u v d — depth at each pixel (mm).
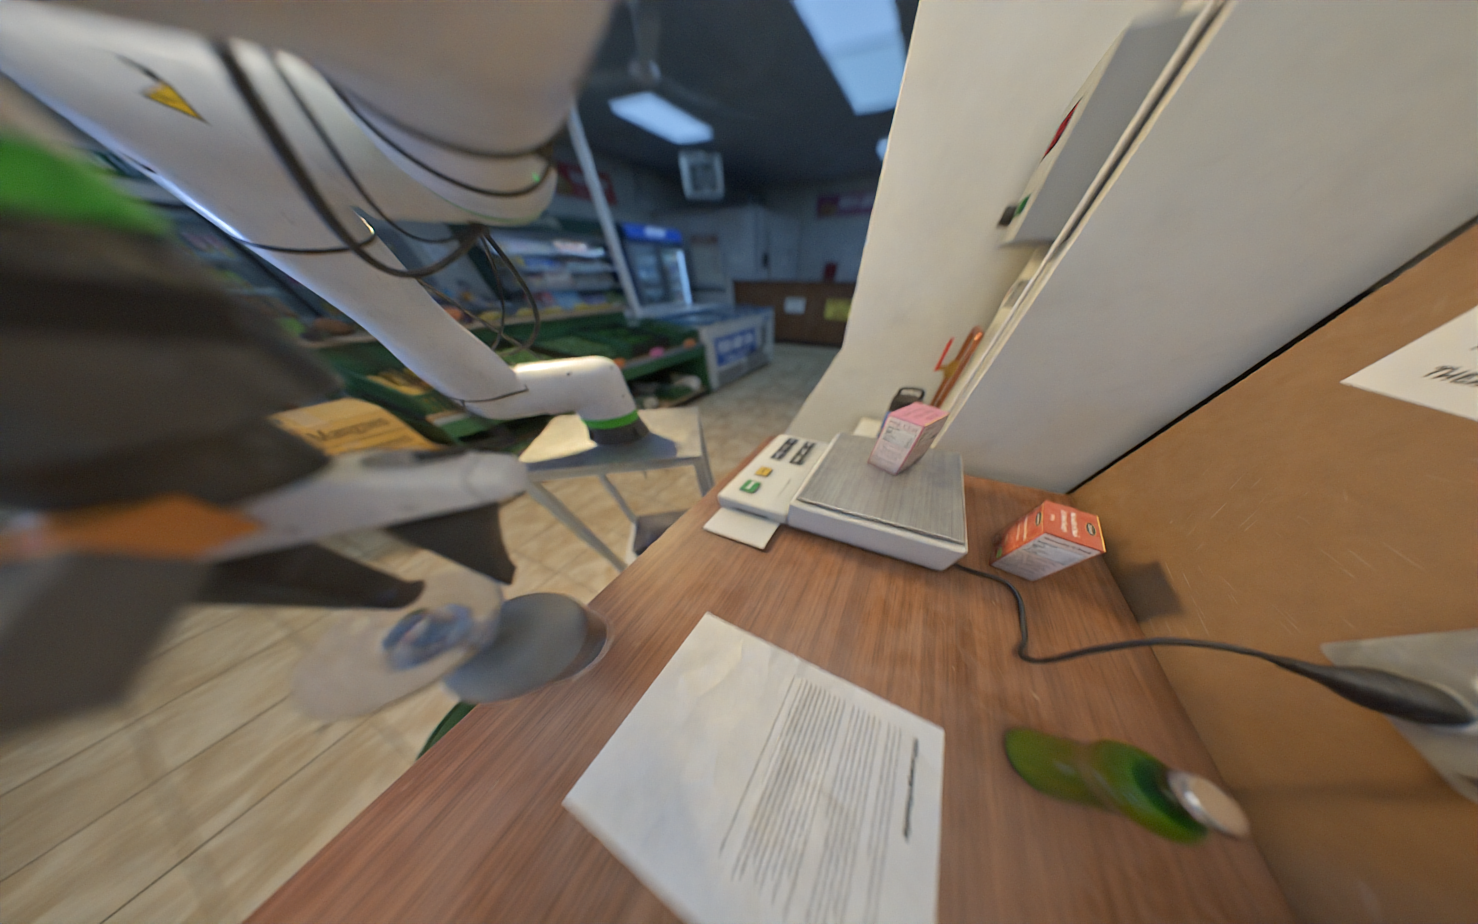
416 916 206
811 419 1045
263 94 206
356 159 240
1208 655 304
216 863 643
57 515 73
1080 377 473
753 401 2915
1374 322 289
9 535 66
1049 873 222
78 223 58
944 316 666
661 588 419
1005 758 274
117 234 62
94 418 59
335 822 692
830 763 271
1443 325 249
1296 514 286
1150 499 431
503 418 589
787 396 3034
